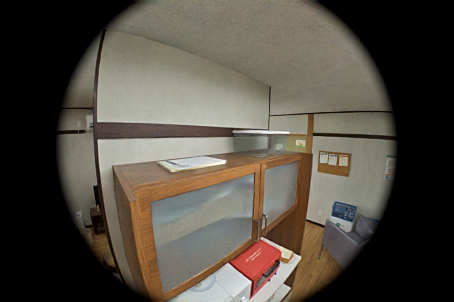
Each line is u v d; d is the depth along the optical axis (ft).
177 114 2.641
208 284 2.231
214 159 2.430
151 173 1.667
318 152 9.779
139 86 2.167
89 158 8.439
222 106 3.352
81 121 7.965
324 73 3.343
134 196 1.045
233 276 2.438
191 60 2.726
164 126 2.461
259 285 2.781
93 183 8.653
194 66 2.783
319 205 9.805
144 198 1.270
